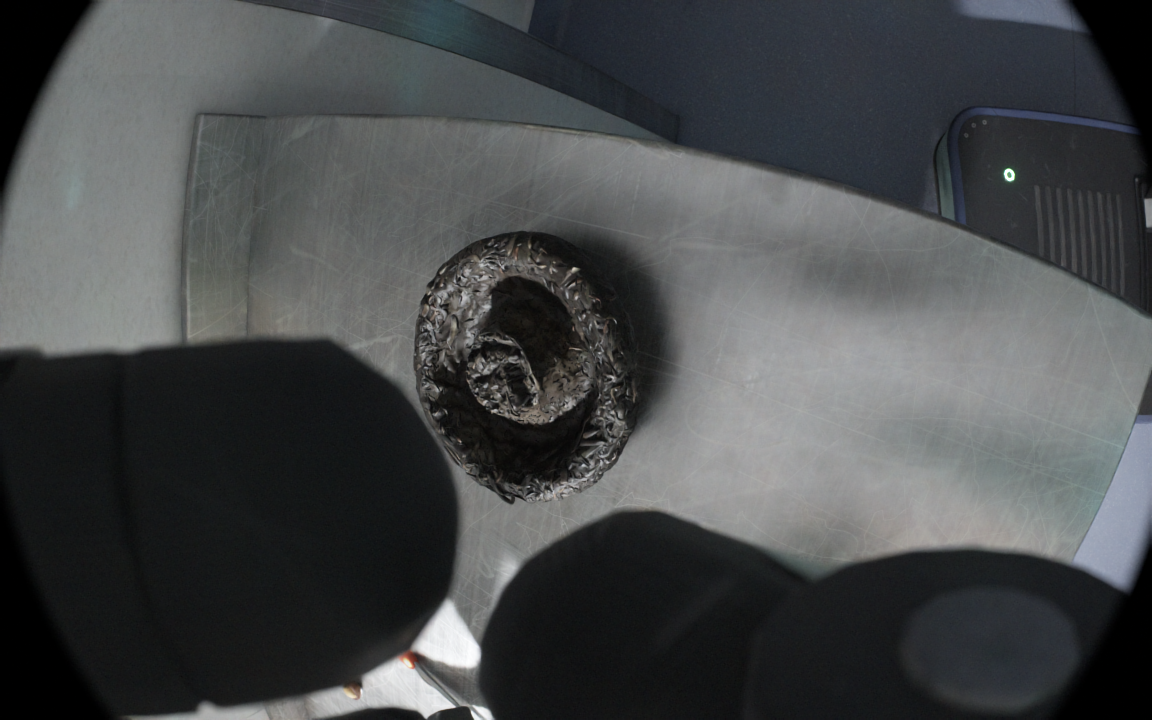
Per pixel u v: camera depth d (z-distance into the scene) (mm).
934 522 174
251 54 324
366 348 315
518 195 243
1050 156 528
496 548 289
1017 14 642
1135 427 645
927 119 822
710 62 1018
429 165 267
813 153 957
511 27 569
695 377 217
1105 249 499
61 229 230
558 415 221
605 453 196
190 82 288
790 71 941
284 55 352
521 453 228
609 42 1117
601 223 226
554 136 229
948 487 170
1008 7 649
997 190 592
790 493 204
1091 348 131
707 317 211
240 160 341
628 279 224
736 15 965
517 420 227
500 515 283
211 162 319
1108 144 456
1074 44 580
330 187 311
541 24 1109
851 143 914
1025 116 537
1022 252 144
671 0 1025
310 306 340
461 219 262
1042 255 568
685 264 211
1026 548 152
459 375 241
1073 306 134
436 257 274
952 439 168
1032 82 672
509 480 220
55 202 218
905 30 795
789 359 197
